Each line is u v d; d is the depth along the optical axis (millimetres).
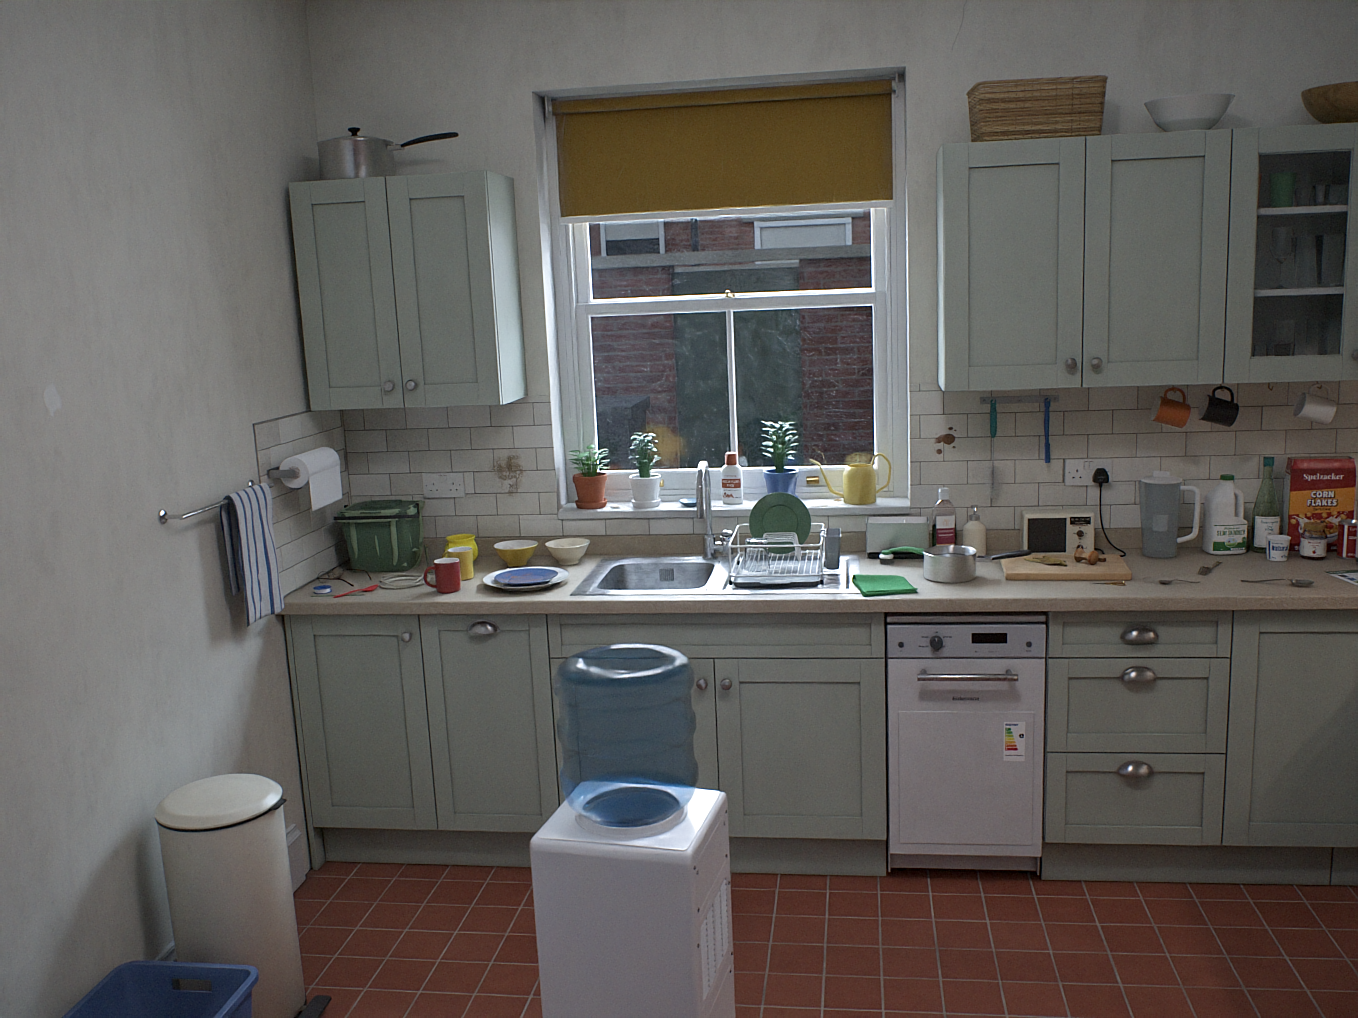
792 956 3297
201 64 3333
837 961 3263
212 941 2907
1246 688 3388
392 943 3450
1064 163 3455
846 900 3583
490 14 3902
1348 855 3501
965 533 3894
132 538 2988
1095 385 3564
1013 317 3565
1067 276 3515
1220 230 3433
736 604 3502
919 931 3394
